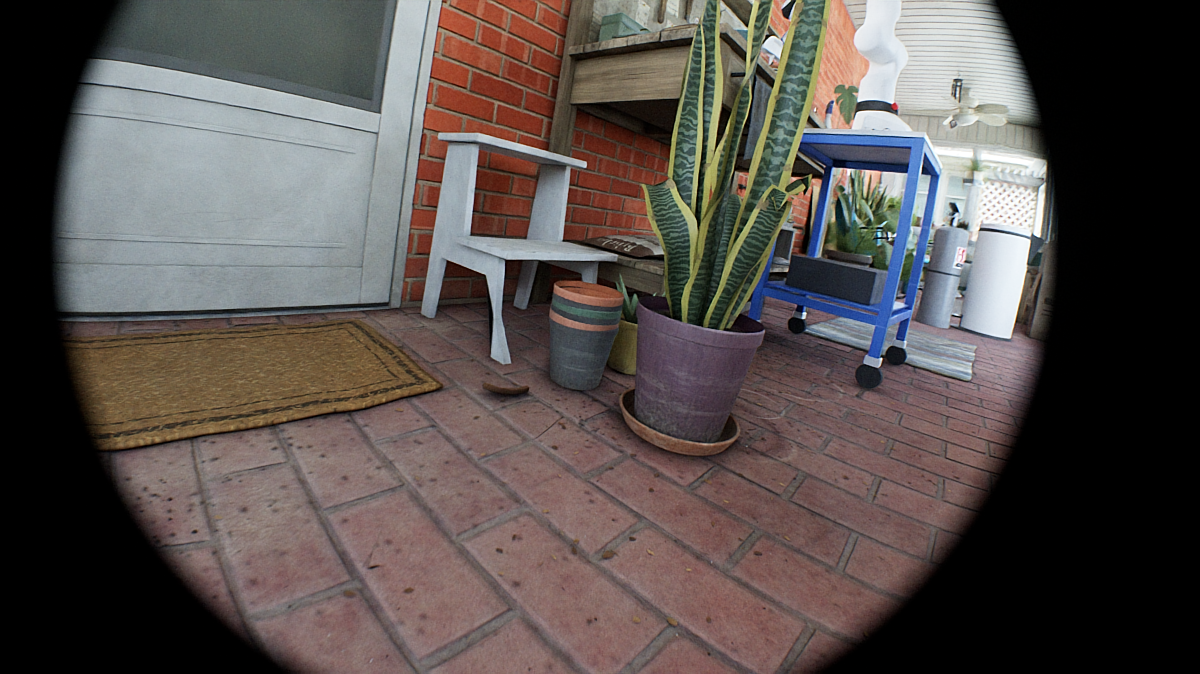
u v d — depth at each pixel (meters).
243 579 0.332
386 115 1.107
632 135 1.837
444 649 0.319
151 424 0.489
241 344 0.794
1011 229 2.207
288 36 0.921
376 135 1.107
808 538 0.511
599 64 1.391
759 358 1.297
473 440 0.646
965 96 4.751
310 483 0.484
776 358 1.319
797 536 0.514
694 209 0.810
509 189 1.434
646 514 0.534
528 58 1.384
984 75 4.288
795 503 0.589
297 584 0.346
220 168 0.876
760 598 0.409
